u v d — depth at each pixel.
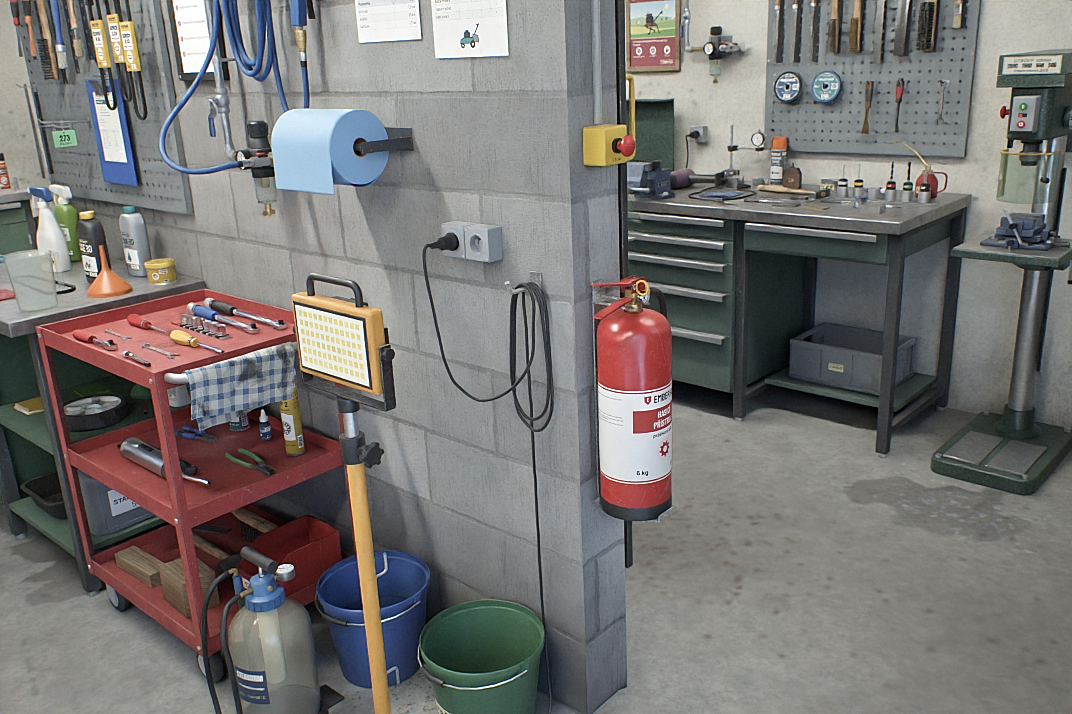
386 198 2.180
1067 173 3.360
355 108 2.174
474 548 2.301
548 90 1.776
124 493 2.346
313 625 2.585
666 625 2.510
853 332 3.949
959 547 2.824
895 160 3.755
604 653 2.179
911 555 2.792
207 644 2.154
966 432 3.490
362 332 1.573
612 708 2.206
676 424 3.828
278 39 2.305
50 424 2.607
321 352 1.674
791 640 2.424
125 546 2.741
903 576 2.687
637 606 2.601
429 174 2.062
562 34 1.716
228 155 2.467
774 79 3.977
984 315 3.678
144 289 2.765
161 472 2.381
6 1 5.249
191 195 2.796
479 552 2.292
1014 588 2.606
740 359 3.735
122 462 2.526
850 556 2.801
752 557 2.820
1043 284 3.271
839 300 4.070
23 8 3.089
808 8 3.802
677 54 4.267
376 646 1.839
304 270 2.492
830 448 3.539
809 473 3.345
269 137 2.433
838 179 3.811
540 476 2.070
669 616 2.549
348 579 2.442
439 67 1.956
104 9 2.811
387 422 2.415
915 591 2.612
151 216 3.006
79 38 2.898
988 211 3.570
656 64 4.364
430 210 2.087
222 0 2.304
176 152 2.743
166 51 2.664
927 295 3.808
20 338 3.066
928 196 3.396
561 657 2.183
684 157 4.412
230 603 2.028
